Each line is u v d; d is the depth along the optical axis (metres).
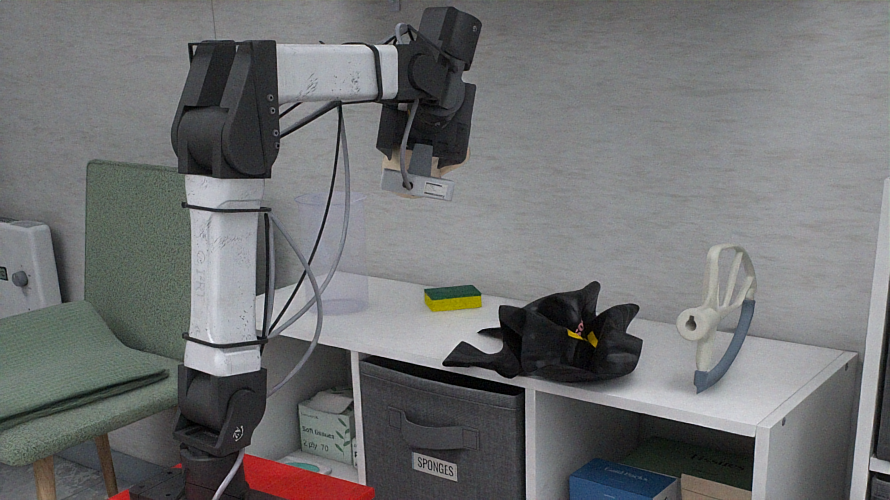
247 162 0.993
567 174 1.563
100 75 2.173
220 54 1.022
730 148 1.402
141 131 2.144
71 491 2.495
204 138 0.996
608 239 1.551
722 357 1.303
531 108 1.570
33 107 2.349
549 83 1.540
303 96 1.056
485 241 1.690
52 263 2.403
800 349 1.389
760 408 1.203
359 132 1.789
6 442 1.641
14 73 2.355
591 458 1.490
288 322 1.099
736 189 1.412
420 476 1.486
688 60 1.404
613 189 1.523
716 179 1.425
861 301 1.354
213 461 1.058
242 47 0.988
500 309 1.329
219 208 1.006
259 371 1.071
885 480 1.142
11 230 2.390
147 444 2.452
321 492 1.128
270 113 1.001
